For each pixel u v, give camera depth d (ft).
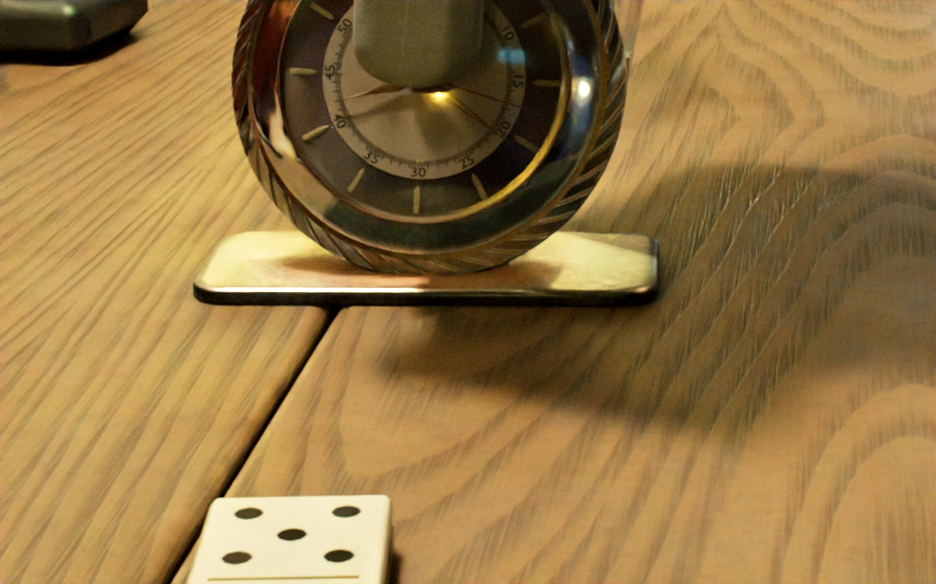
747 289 1.279
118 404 1.142
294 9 1.292
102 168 1.550
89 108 1.706
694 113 1.643
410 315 1.254
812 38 1.856
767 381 1.147
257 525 0.942
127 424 1.117
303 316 1.257
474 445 1.080
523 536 0.984
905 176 1.479
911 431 1.082
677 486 1.029
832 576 0.941
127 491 1.041
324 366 1.184
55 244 1.393
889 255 1.329
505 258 1.292
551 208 1.287
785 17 1.932
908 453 1.058
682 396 1.131
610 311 1.251
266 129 1.296
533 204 1.280
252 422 1.121
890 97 1.670
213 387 1.160
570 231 1.389
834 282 1.287
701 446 1.072
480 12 1.227
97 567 0.968
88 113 1.692
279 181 1.303
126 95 1.740
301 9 1.296
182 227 1.419
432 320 1.245
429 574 0.952
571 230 1.391
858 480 1.030
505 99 1.282
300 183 1.292
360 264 1.300
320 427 1.106
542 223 1.288
